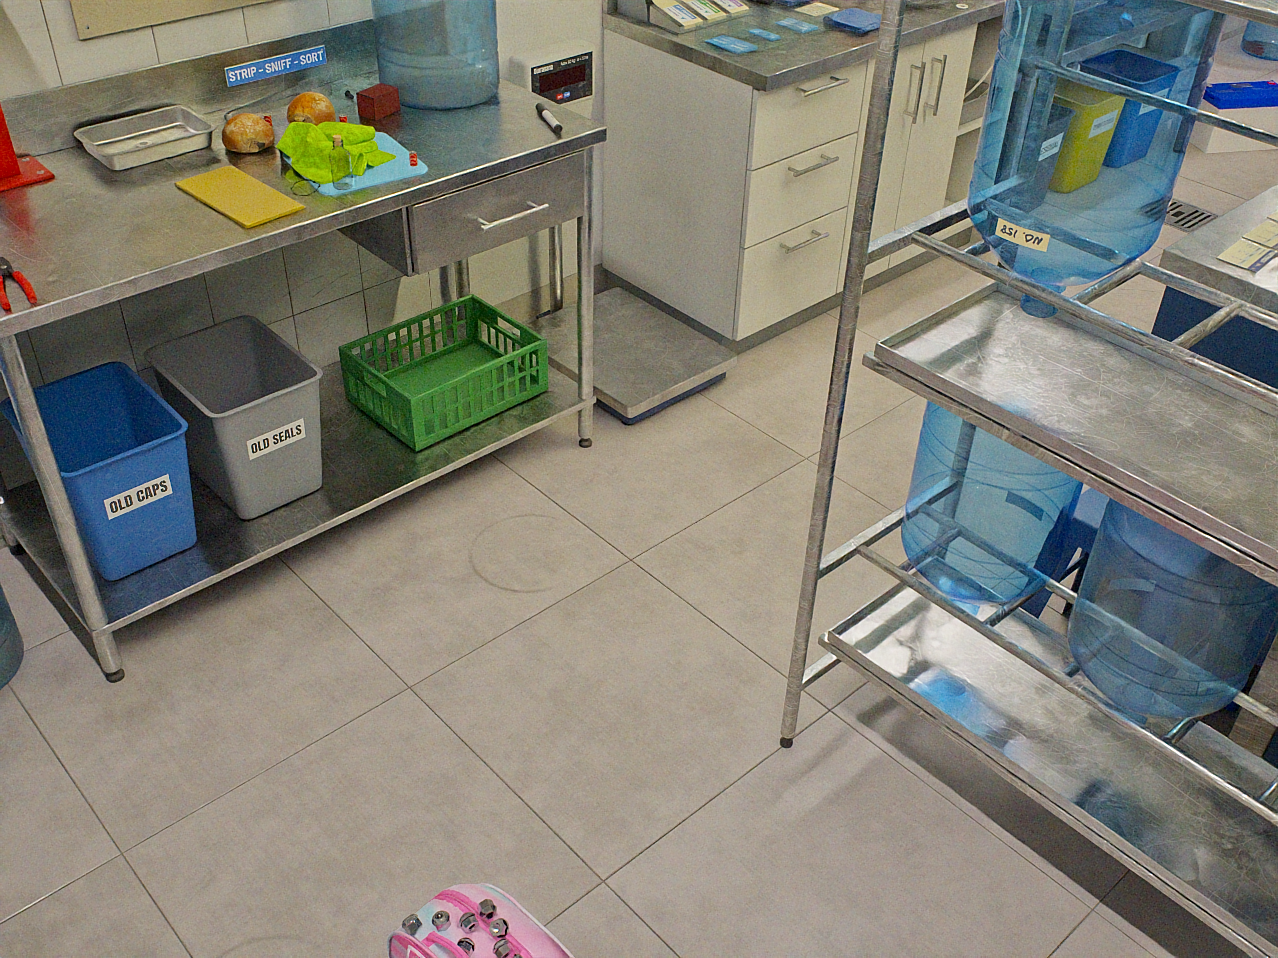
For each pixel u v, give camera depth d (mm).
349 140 2467
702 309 3465
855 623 2308
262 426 2560
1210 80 5471
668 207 3400
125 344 2801
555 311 3574
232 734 2404
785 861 2210
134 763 2342
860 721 2475
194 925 2078
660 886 2163
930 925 2117
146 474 2424
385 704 2475
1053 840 2262
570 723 2449
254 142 2495
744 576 2806
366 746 2390
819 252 3479
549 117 2654
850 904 2145
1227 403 1821
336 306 3149
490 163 2499
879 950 2077
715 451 3181
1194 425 1774
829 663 2362
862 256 1768
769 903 2142
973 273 3984
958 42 3457
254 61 2677
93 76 2479
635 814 2281
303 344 3135
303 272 3034
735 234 3243
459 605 2706
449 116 2685
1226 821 1975
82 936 2057
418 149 2541
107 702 2459
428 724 2437
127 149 2491
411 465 2851
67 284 2063
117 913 2092
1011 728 2116
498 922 1580
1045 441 1726
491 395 3065
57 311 2029
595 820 2268
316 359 3185
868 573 2826
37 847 2190
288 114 2601
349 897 2128
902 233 1828
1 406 2472
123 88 2516
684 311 3529
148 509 2473
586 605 2717
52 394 2548
